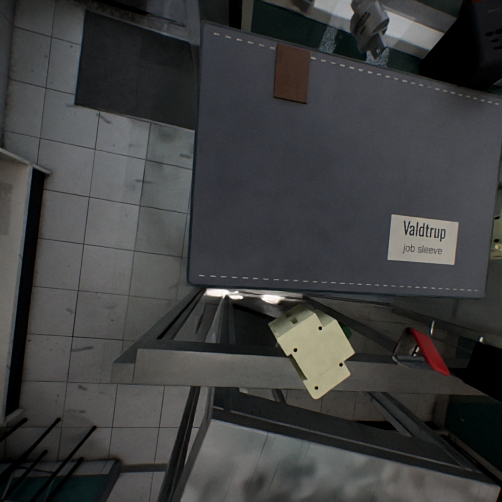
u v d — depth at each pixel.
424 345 0.200
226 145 0.151
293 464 0.197
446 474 0.229
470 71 0.168
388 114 0.171
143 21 1.007
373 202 0.172
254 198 0.156
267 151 0.156
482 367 0.227
